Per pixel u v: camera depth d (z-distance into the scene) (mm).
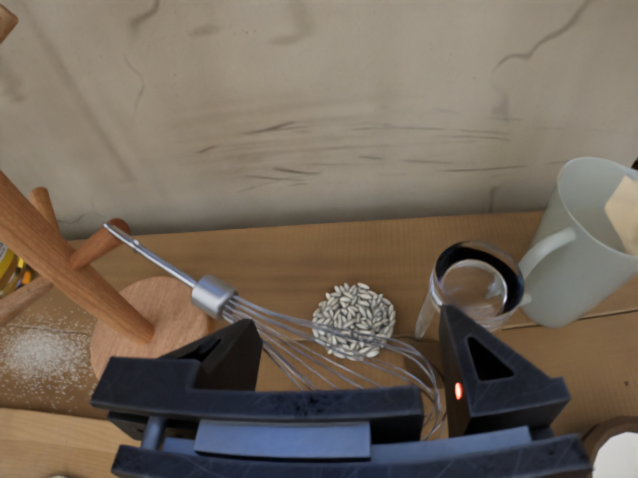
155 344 334
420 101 330
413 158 390
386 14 262
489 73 297
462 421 95
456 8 251
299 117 350
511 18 251
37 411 296
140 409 76
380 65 301
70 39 266
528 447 55
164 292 372
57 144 370
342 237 419
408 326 340
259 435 70
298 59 299
